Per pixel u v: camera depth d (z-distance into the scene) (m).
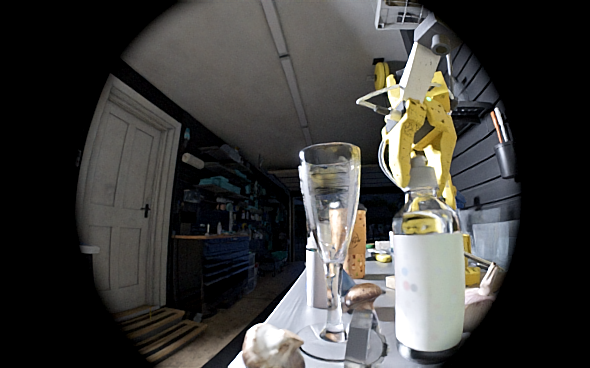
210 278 2.071
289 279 4.012
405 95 0.174
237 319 2.097
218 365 1.258
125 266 1.670
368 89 2.077
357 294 0.227
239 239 2.802
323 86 2.049
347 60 1.695
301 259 6.817
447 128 0.175
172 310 1.815
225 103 2.303
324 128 2.934
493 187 0.569
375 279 0.397
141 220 1.893
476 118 0.608
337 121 2.742
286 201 6.677
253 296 2.925
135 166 1.856
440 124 0.173
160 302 1.858
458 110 0.597
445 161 0.172
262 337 0.123
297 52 1.616
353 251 0.413
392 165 0.170
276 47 1.537
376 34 1.410
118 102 1.585
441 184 0.163
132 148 1.819
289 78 1.887
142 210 1.921
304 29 1.395
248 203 4.217
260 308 2.450
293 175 4.588
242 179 3.439
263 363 0.104
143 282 1.838
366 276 0.427
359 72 1.836
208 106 2.342
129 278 1.694
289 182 5.222
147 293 1.842
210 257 2.059
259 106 2.387
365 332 0.111
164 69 1.692
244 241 2.887
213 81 1.925
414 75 0.167
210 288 2.054
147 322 1.472
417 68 0.165
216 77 1.872
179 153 2.286
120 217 1.658
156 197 2.044
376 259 0.642
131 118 1.779
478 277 0.240
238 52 1.592
